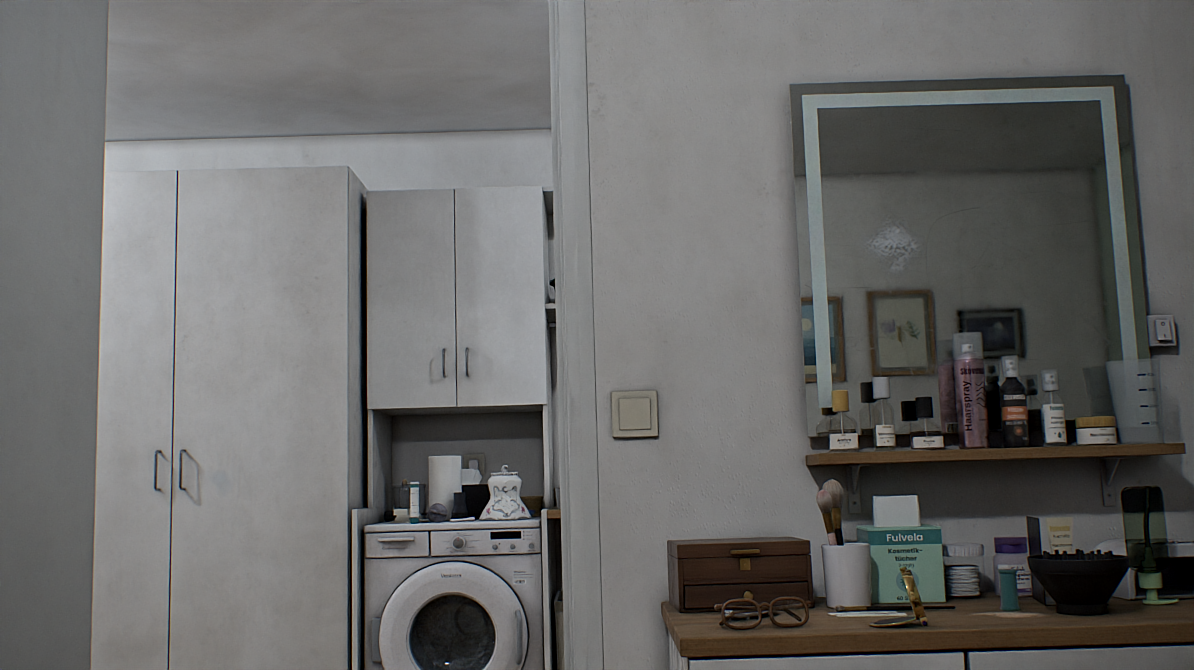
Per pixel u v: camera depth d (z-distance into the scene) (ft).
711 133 6.659
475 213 13.583
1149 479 6.404
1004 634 4.791
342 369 12.695
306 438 12.597
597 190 6.615
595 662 6.275
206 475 12.545
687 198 6.609
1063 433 6.139
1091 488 6.397
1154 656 4.786
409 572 12.396
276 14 11.199
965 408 6.149
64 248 6.157
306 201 12.939
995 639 4.788
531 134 15.055
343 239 12.883
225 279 12.824
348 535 12.501
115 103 13.590
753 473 6.407
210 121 14.344
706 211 6.599
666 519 6.375
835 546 5.701
